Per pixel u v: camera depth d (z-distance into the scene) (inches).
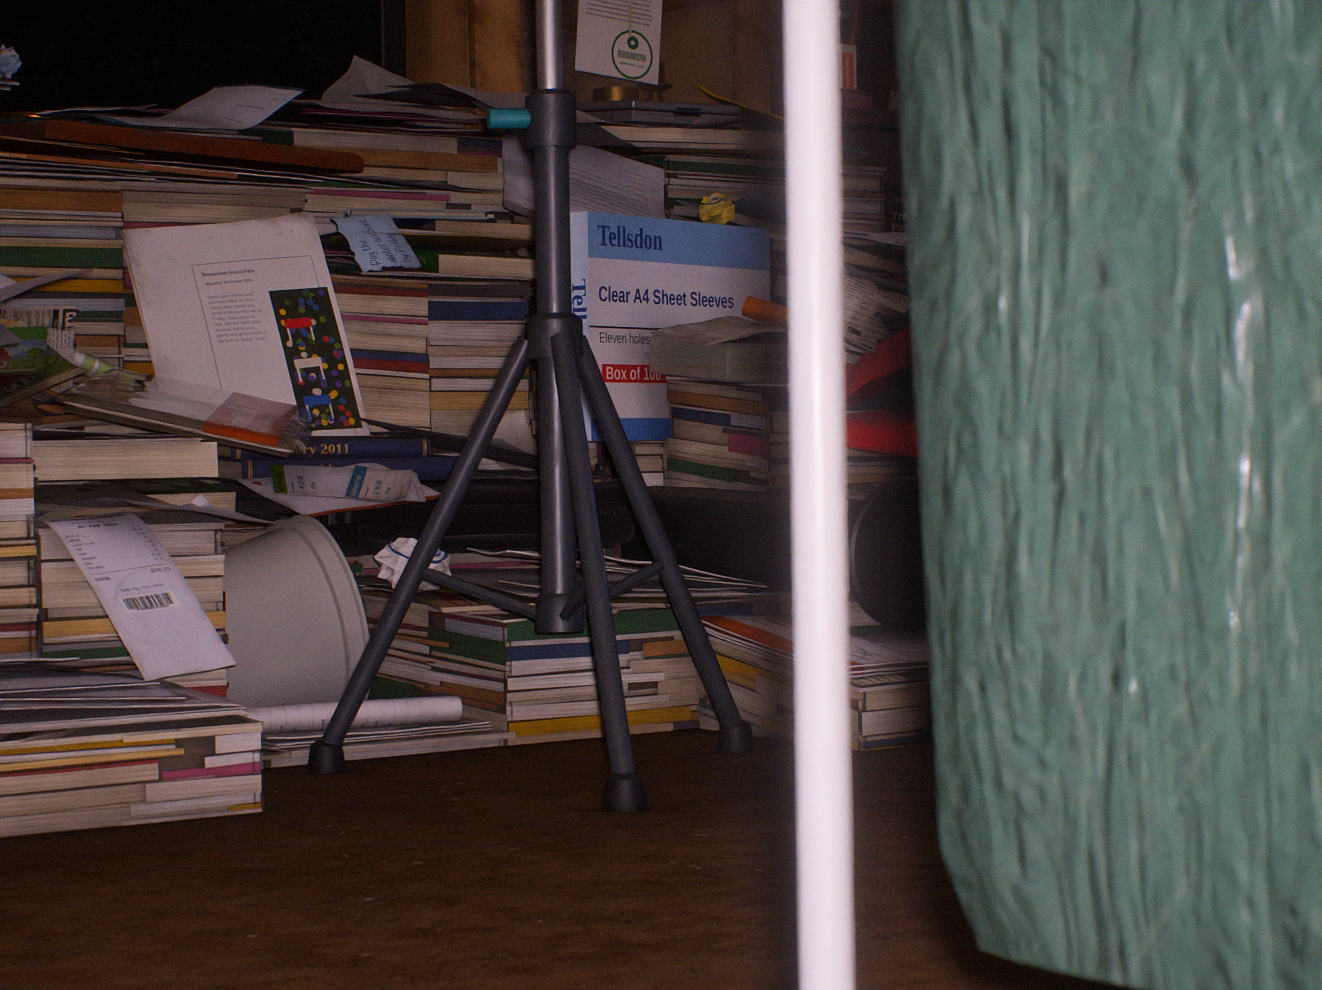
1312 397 22.47
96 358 104.95
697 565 100.06
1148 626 24.22
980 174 25.75
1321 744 22.62
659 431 108.16
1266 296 22.82
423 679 93.73
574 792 76.80
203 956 52.81
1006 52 25.34
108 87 127.58
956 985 48.75
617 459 82.31
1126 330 24.23
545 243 79.93
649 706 92.14
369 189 122.37
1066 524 25.04
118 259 106.28
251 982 50.14
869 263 123.53
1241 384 23.12
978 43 25.66
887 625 91.05
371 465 98.59
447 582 81.38
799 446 26.08
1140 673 24.35
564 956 52.16
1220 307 23.26
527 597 90.77
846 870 26.21
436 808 73.90
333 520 94.70
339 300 110.46
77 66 126.69
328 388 107.06
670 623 92.68
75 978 50.82
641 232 107.20
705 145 128.85
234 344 106.31
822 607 26.04
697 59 148.91
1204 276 23.40
